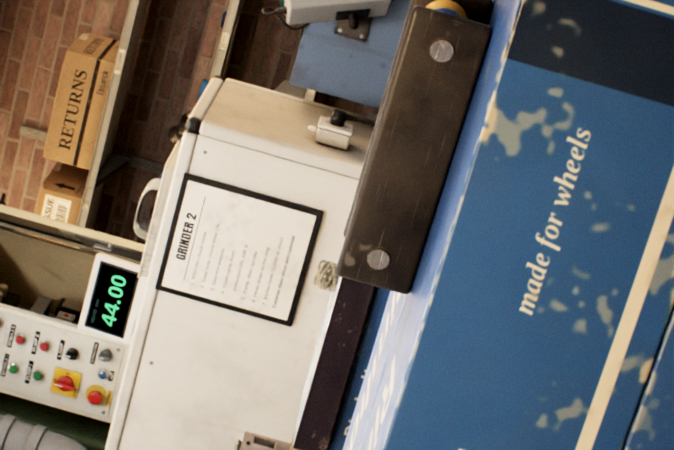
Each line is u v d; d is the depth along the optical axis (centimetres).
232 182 395.3
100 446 475.1
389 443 54.3
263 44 671.9
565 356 53.0
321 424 221.6
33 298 520.0
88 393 463.1
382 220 59.2
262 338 406.6
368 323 219.5
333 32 416.2
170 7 669.3
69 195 648.0
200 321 406.2
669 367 52.9
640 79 50.2
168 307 405.6
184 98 680.3
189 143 392.6
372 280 60.2
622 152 50.9
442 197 57.9
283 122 411.4
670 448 53.8
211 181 394.7
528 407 53.6
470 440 54.1
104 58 635.4
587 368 53.1
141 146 687.5
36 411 480.3
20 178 694.6
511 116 50.8
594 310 52.5
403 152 58.0
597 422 53.7
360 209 59.1
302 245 398.0
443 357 53.3
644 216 51.5
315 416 221.4
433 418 53.9
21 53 678.5
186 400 412.7
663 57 50.0
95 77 634.0
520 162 51.2
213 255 400.1
